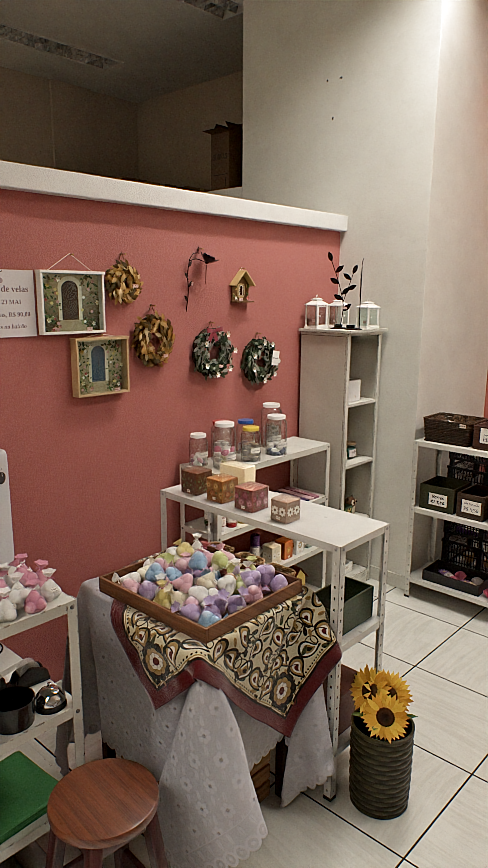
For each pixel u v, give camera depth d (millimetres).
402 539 3824
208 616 1843
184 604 1929
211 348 3168
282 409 3646
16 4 4091
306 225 3484
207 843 1814
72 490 2700
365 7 3479
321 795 2273
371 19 3466
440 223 3514
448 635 3347
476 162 3717
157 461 3020
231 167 4374
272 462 3213
